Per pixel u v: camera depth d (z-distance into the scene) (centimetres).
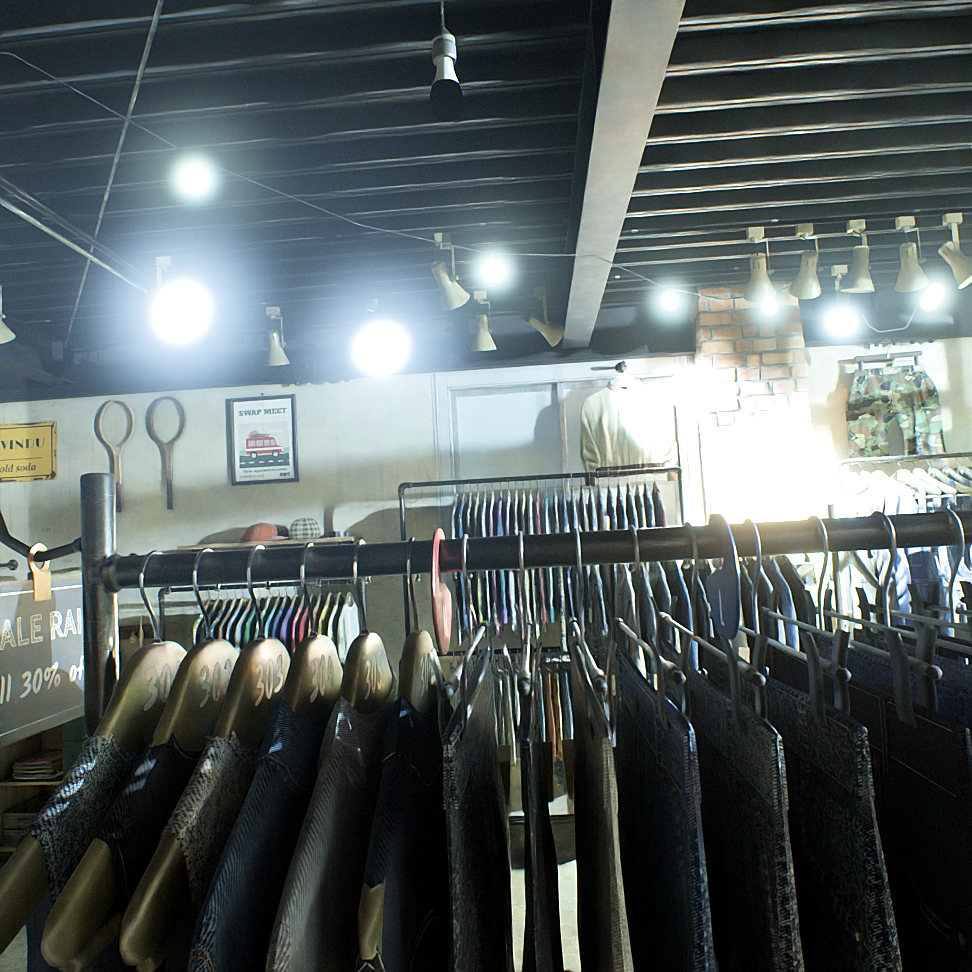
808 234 331.8
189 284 370.1
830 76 231.3
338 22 200.0
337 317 443.6
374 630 442.9
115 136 245.4
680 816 43.1
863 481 394.5
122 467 460.0
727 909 48.9
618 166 221.2
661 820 49.0
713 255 371.3
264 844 46.3
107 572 62.0
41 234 309.6
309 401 455.0
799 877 50.9
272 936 38.9
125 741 56.1
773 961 40.0
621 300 434.9
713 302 420.0
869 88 231.1
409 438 449.4
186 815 46.7
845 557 280.3
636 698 58.7
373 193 284.3
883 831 48.2
